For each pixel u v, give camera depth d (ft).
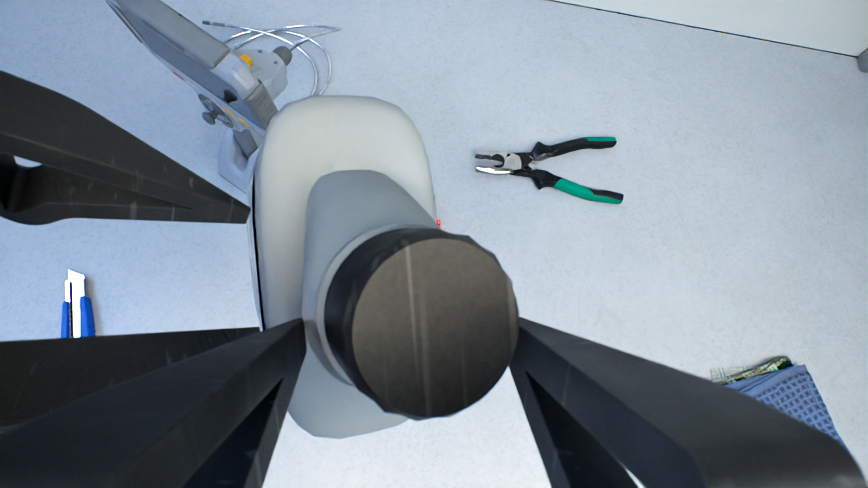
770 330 2.082
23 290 1.910
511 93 2.387
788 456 0.196
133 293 1.937
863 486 0.191
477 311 0.350
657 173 2.298
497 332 0.356
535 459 1.843
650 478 0.223
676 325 2.058
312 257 0.425
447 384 0.343
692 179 2.301
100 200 0.551
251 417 0.343
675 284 2.119
